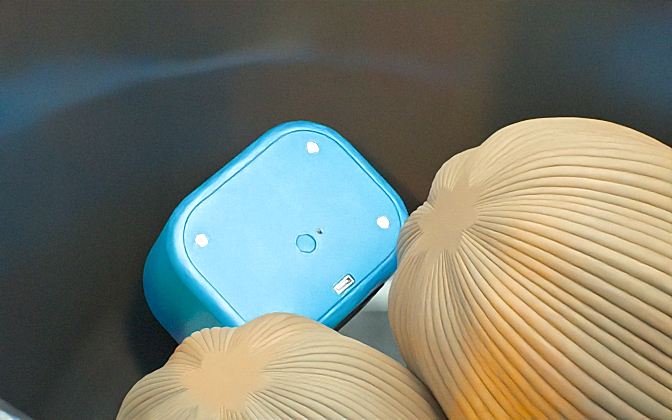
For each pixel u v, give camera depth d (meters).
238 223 0.651
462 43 0.682
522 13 0.668
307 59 0.688
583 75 0.670
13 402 0.647
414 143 0.713
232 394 0.568
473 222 0.574
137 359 0.710
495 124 0.699
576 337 0.558
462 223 0.579
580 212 0.563
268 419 0.559
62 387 0.685
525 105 0.689
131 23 0.646
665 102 0.653
